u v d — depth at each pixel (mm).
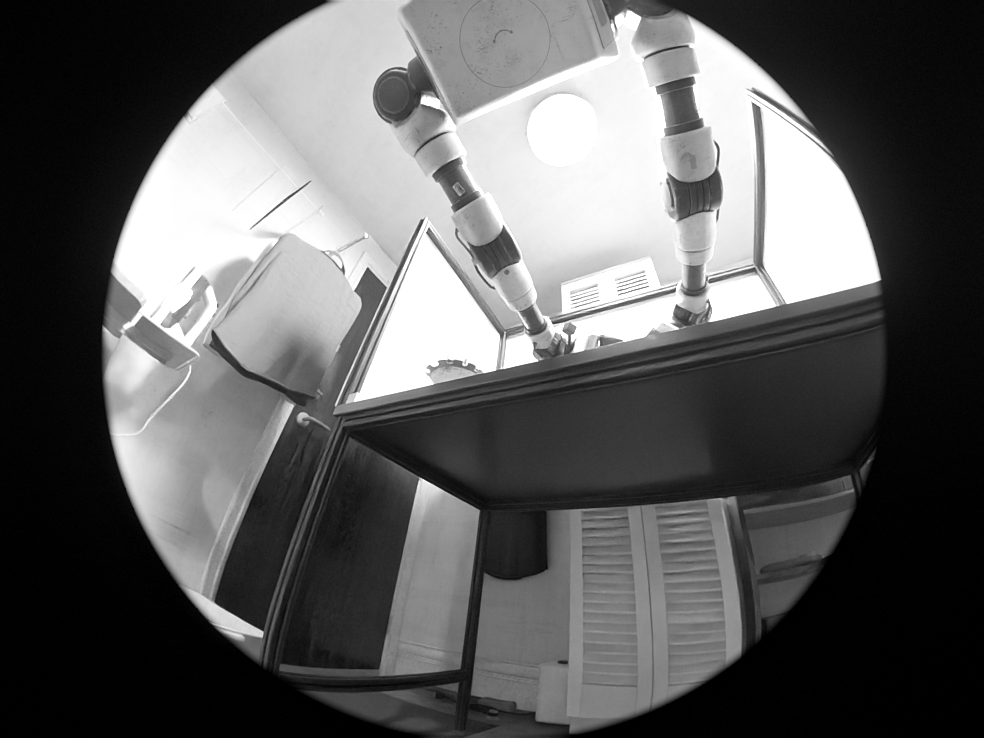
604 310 1568
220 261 1256
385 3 1166
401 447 888
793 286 1042
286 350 1174
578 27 358
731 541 1215
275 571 1169
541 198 1838
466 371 971
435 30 374
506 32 371
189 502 978
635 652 890
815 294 898
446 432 786
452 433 787
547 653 1269
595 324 1549
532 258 2152
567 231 1980
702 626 856
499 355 1684
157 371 984
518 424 719
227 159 1334
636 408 623
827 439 663
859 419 590
